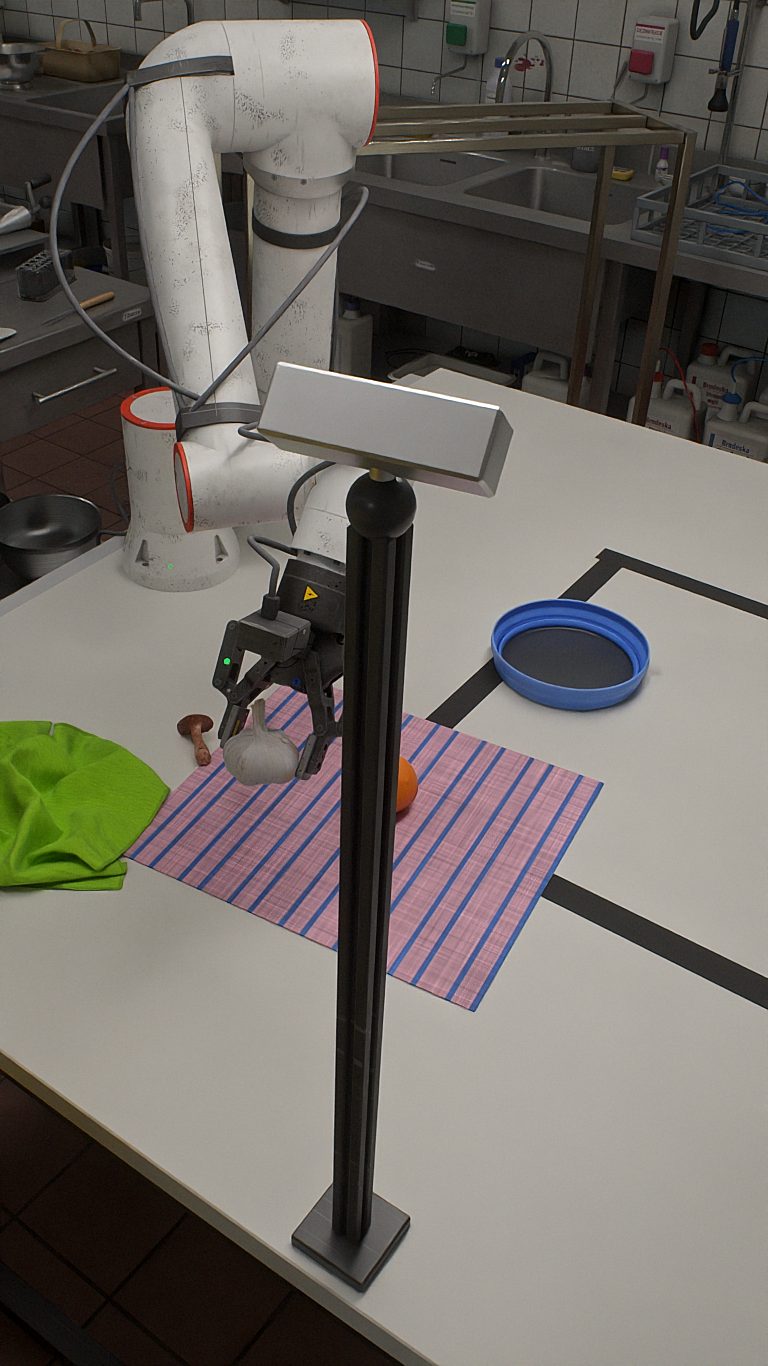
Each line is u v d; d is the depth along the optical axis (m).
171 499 1.371
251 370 1.036
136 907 1.022
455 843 1.097
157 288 1.037
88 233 4.765
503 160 3.413
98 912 1.016
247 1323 1.597
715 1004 0.960
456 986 0.963
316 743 0.946
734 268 2.646
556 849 1.095
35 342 2.147
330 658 0.945
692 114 3.197
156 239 1.033
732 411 3.011
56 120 3.684
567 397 2.954
